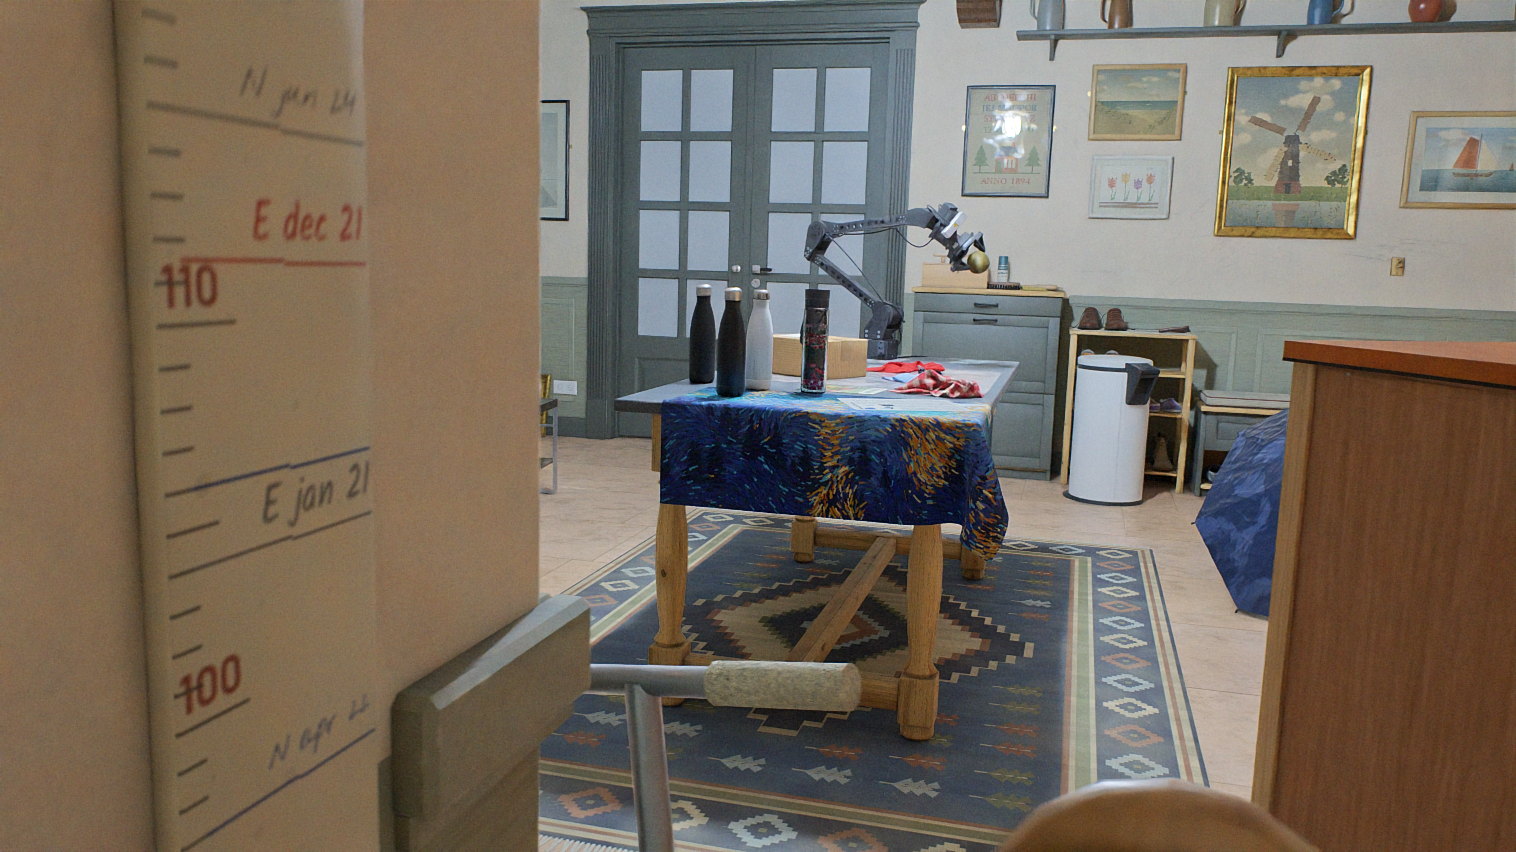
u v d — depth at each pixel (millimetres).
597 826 2279
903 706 2716
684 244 6869
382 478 377
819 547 4537
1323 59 5748
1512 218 5623
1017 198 6224
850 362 3364
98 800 273
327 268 328
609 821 2300
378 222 365
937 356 6158
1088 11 6005
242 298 295
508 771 480
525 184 459
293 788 329
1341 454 1241
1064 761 2643
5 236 239
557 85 6830
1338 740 1252
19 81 240
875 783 2503
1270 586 3768
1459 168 5637
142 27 260
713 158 6770
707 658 2871
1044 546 4664
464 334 421
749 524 4891
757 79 6621
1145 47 5956
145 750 286
